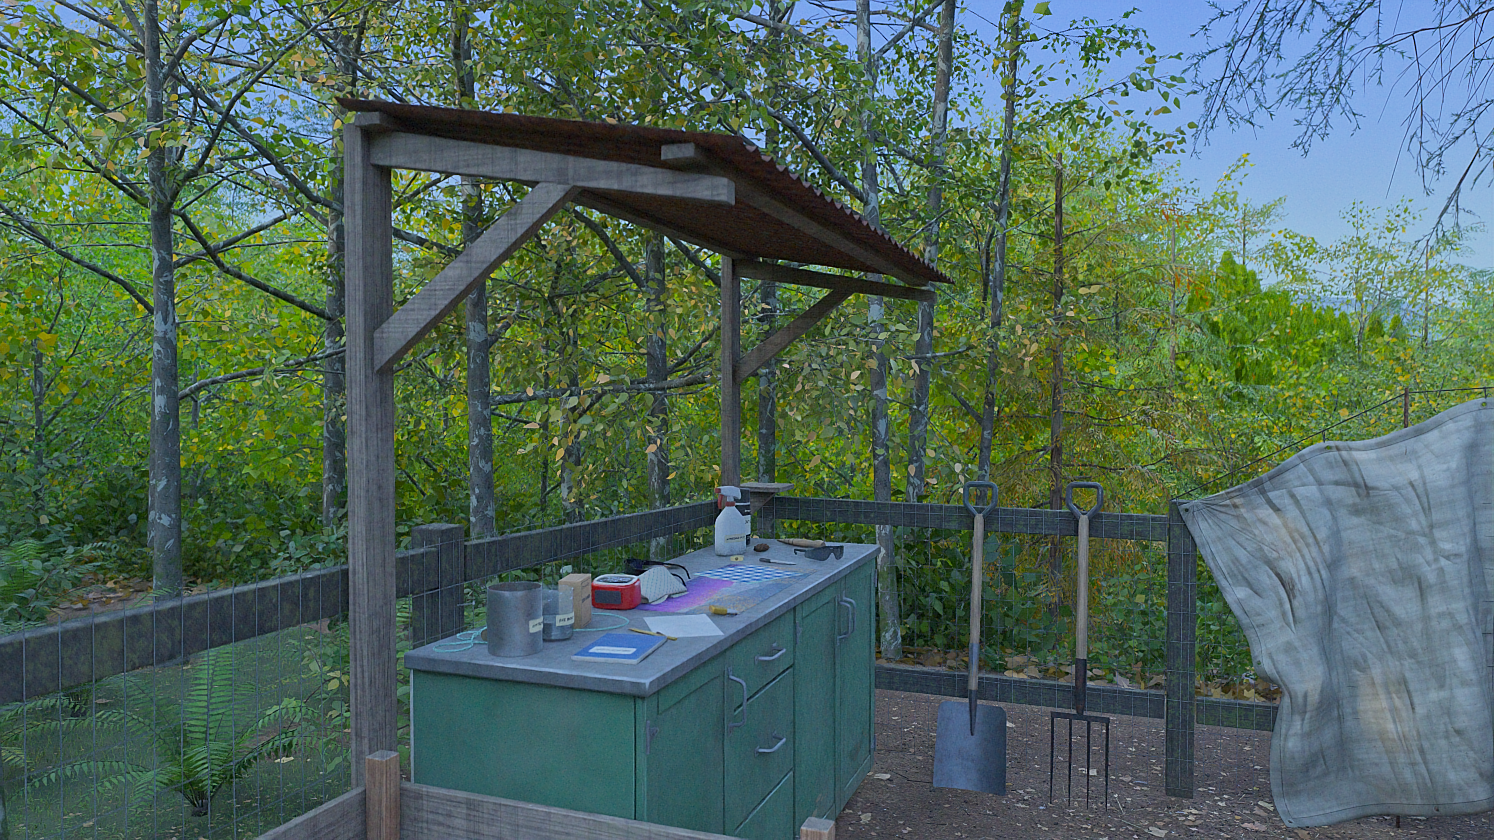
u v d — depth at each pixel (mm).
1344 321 25339
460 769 2026
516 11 5033
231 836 3177
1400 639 3195
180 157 7868
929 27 6597
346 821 1862
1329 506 3286
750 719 2409
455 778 2031
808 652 2839
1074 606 6961
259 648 5567
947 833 3204
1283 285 26282
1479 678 3035
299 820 1762
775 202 2052
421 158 1916
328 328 7797
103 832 3206
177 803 3436
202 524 8026
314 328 9361
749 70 5863
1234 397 18220
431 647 2089
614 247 6412
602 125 1707
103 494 9598
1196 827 3248
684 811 2056
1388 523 3203
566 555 2789
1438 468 3118
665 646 2097
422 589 2223
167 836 3177
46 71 4704
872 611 3515
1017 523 3667
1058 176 6922
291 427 10075
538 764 1959
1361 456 3238
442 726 2039
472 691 2010
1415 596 3164
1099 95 4827
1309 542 3269
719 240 3457
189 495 13011
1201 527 3438
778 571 2989
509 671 1953
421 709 2057
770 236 2999
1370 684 3265
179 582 5234
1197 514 3436
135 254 11363
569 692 1929
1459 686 3050
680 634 2201
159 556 5182
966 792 3537
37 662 1440
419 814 1917
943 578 5988
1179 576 3473
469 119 1824
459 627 2339
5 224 6832
